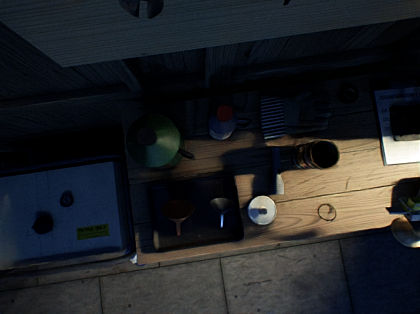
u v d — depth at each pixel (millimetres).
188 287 1581
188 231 744
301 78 971
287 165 769
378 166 769
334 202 757
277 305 1569
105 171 1098
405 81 786
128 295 1576
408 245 601
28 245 1063
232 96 794
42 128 1128
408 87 793
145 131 539
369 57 771
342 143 777
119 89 755
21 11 314
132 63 642
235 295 1576
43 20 336
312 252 1605
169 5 343
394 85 785
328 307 1567
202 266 1595
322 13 418
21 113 808
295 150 750
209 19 388
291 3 379
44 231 1045
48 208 1080
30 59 553
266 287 1581
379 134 777
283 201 765
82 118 1069
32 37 368
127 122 785
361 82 799
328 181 764
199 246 721
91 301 1572
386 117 782
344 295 1575
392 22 631
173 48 460
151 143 539
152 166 601
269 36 468
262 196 751
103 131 1349
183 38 431
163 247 735
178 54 631
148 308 1567
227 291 1578
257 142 777
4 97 736
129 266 1596
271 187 732
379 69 1004
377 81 796
